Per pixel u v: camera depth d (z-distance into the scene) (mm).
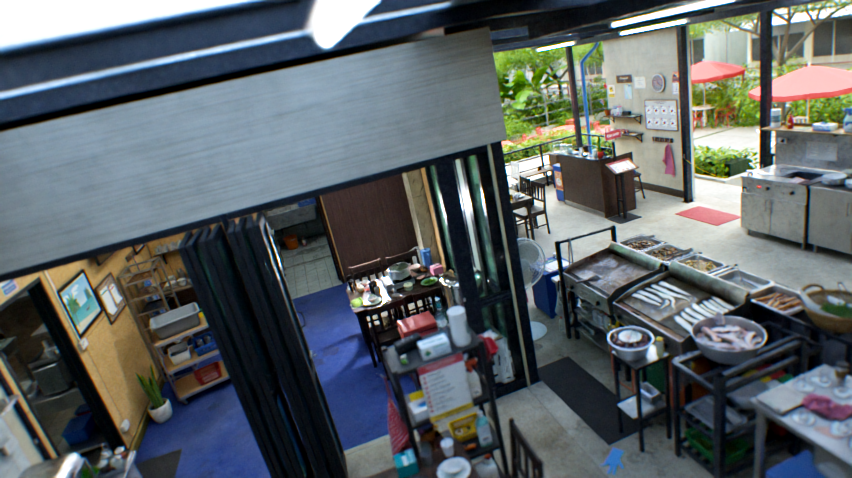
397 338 5194
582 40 9778
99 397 4575
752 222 6503
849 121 5384
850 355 2985
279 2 1585
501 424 4276
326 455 3780
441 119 3726
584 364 4817
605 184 8263
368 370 5525
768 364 3536
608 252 5104
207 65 2496
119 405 4914
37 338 7619
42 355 4796
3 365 3420
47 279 4300
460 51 3633
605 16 2868
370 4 1666
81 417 5143
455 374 3059
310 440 3706
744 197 6512
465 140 3825
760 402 2770
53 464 3032
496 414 3240
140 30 1494
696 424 3272
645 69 8548
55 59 1449
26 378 7208
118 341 5322
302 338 3819
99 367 4750
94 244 3259
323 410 3690
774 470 2885
